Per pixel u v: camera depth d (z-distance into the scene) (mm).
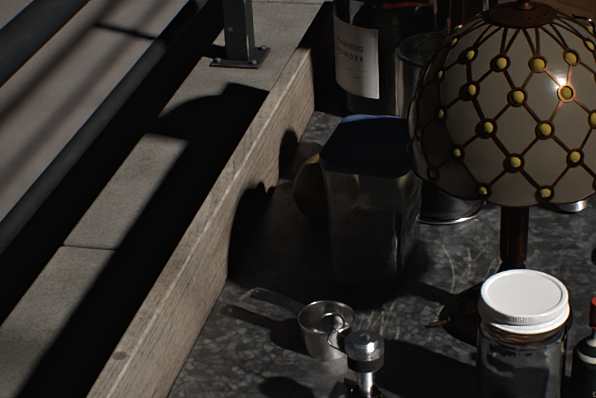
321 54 1715
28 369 1401
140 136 3656
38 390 1367
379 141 1291
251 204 1426
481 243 1390
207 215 1290
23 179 3464
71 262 1588
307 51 1642
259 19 2263
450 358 1214
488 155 1073
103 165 3512
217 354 1238
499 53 1073
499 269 1235
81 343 1438
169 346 1184
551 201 1083
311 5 2310
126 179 1770
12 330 1467
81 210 3301
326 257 1381
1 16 4538
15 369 1402
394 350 1230
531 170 1069
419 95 1126
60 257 1600
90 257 1596
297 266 1368
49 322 1477
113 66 4102
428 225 1428
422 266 1356
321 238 1415
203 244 1263
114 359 1087
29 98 3920
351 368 1092
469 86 1076
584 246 1374
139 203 1709
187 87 2026
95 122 1516
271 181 1505
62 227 3231
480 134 1071
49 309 1500
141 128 3701
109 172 3475
